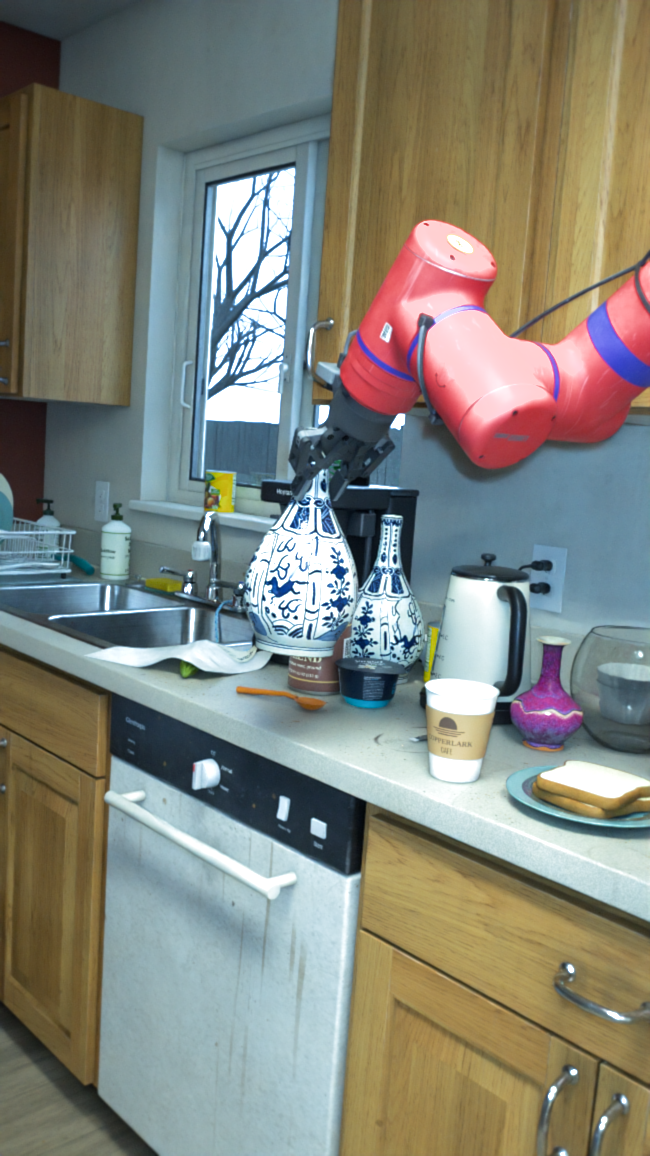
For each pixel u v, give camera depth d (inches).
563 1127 42.21
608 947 40.31
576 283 52.83
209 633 90.84
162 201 105.26
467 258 40.16
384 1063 50.04
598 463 67.42
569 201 52.93
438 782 47.95
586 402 41.75
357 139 64.34
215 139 100.59
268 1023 57.07
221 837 59.66
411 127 60.86
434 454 77.98
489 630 58.98
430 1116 47.87
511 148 55.50
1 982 82.58
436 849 46.89
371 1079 50.69
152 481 109.46
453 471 76.65
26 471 122.92
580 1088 41.52
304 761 52.20
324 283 66.94
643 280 38.82
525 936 43.32
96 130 102.09
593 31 51.44
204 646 68.22
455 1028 46.45
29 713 76.81
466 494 75.81
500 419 37.60
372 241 63.63
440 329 39.71
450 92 58.54
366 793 48.92
